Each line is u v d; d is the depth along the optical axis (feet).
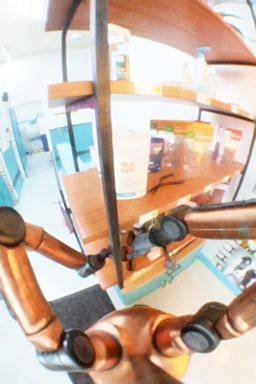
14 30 2.845
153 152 2.103
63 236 6.454
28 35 3.958
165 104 4.570
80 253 1.410
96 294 4.231
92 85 0.671
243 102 2.289
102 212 1.517
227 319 0.547
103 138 0.800
